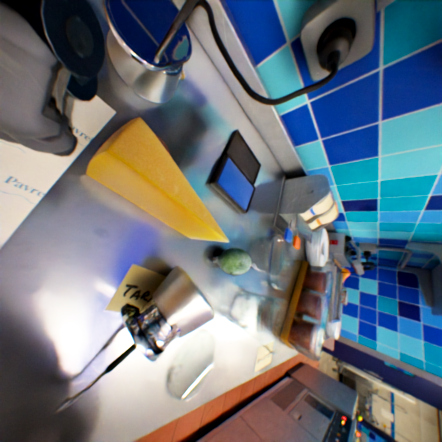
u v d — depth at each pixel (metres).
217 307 0.307
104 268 0.180
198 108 0.272
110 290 0.184
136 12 0.141
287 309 0.549
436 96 0.267
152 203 0.176
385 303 1.206
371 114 0.318
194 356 0.269
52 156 0.149
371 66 0.256
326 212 0.472
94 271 0.173
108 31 0.181
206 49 0.278
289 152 0.440
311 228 0.534
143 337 0.152
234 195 0.320
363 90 0.286
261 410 1.759
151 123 0.216
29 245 0.141
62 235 0.155
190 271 0.262
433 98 0.270
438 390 3.072
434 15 0.199
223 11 0.232
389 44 0.230
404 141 0.348
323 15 0.196
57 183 0.153
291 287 0.574
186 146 0.256
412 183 0.446
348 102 0.310
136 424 0.205
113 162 0.124
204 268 0.284
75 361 0.163
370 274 1.321
